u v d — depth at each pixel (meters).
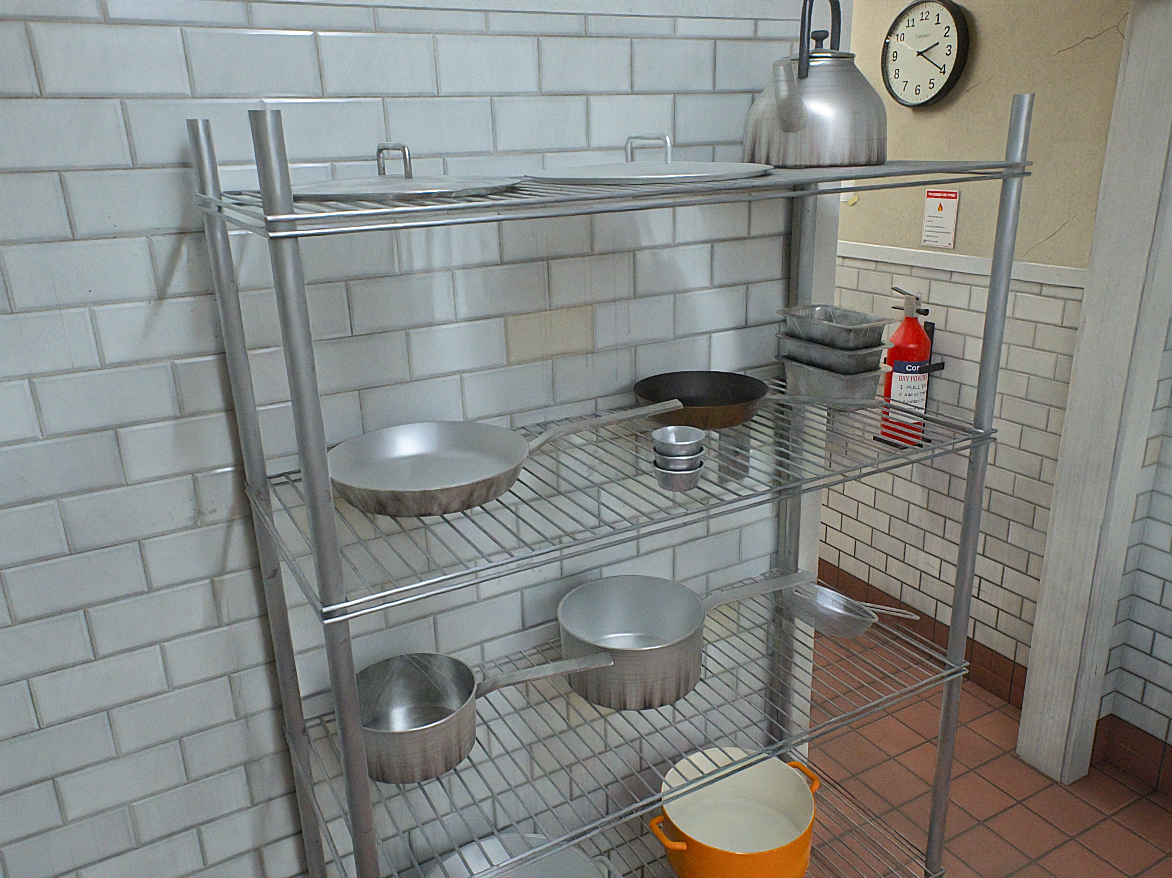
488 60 1.241
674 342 1.522
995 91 2.579
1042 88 2.460
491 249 1.317
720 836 1.626
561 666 1.268
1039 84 2.465
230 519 1.238
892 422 2.938
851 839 2.400
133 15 1.033
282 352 1.212
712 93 1.428
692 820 1.665
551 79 1.292
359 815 0.948
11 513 1.108
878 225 3.028
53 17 0.999
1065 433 2.371
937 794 1.498
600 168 1.091
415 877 1.560
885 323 1.331
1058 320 2.539
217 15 1.072
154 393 1.149
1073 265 2.473
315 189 0.895
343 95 1.163
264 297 1.182
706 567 1.699
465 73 1.231
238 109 1.109
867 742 2.767
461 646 1.478
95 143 1.048
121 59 1.039
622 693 1.309
